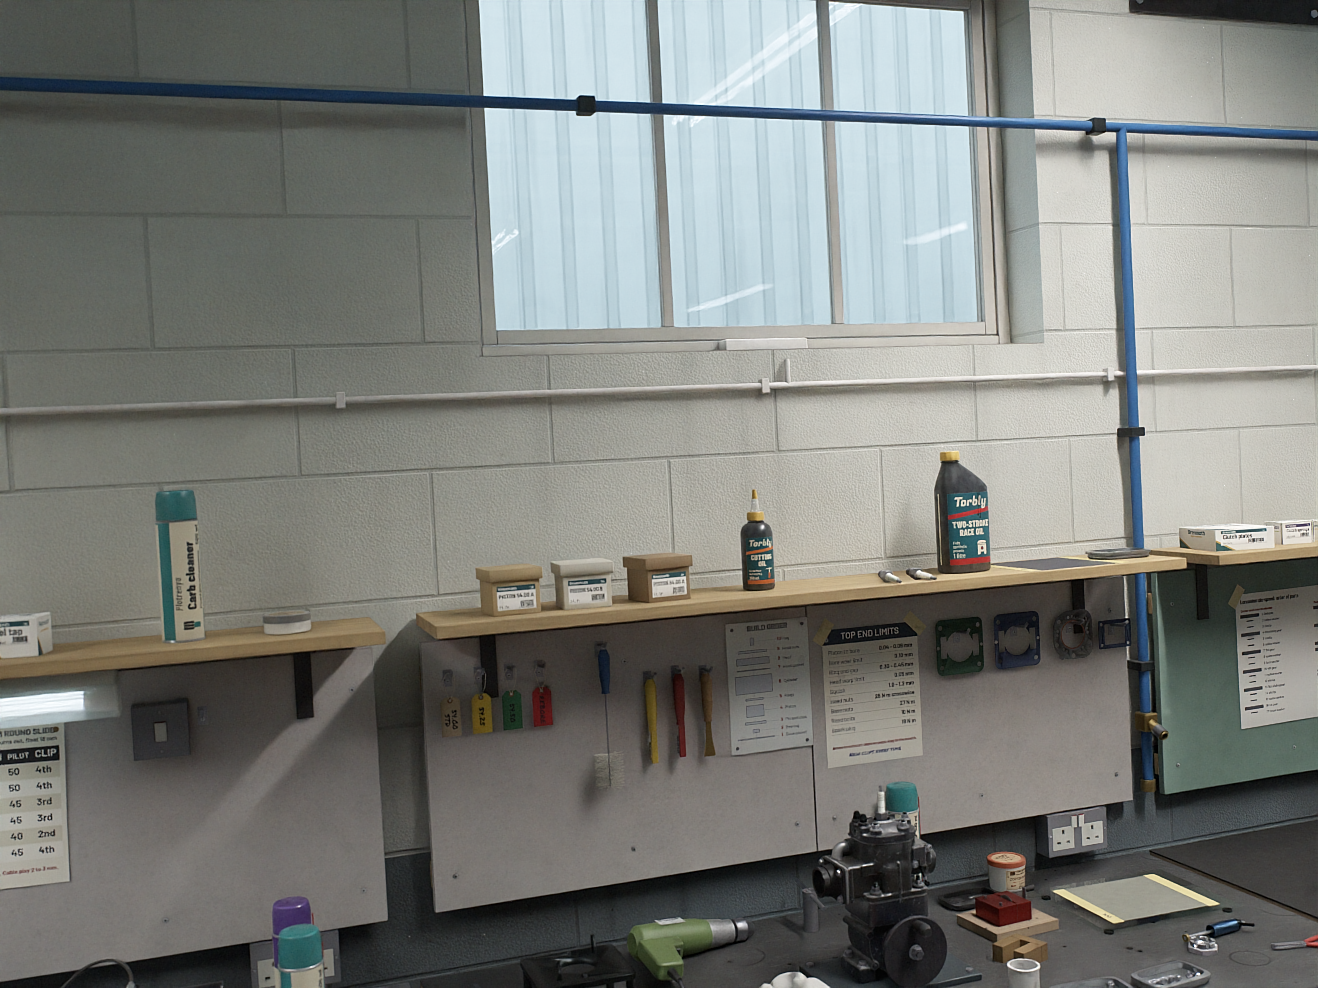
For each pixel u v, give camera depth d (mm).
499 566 2275
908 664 2615
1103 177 2802
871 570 2628
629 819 2429
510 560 2388
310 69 2266
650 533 2475
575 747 2394
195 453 2210
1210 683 2861
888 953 2125
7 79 2072
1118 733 2783
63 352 2142
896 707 2607
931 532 2672
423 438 2335
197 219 2208
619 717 2421
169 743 2131
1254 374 2938
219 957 2228
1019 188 2809
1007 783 2694
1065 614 2722
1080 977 2188
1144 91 2836
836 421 2600
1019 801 2704
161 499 2064
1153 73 2843
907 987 2137
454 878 2322
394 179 2315
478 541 2368
